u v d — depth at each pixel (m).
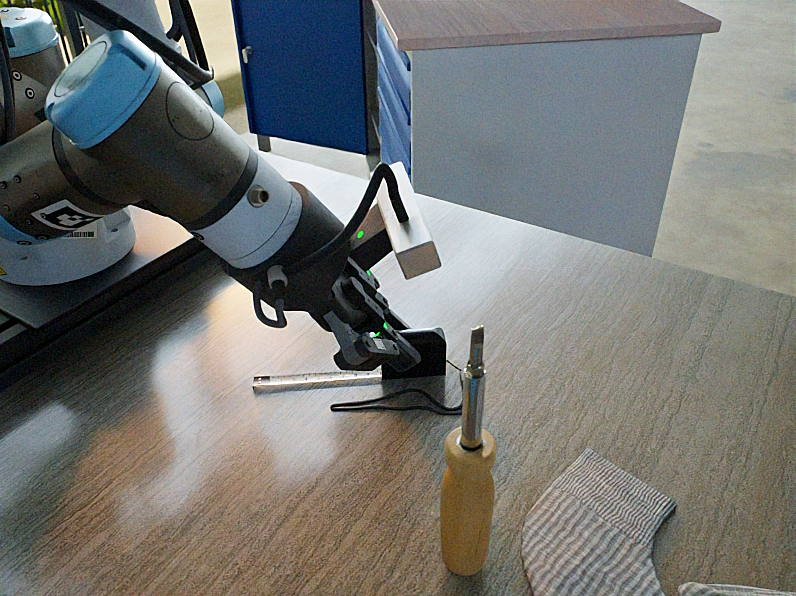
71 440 0.512
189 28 0.471
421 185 1.320
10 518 0.456
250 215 0.398
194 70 0.402
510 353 0.586
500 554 0.428
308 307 0.447
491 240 0.740
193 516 0.455
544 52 1.209
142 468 0.489
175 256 0.670
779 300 0.642
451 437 0.367
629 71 1.252
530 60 1.214
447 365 0.574
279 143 3.093
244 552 0.432
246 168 0.392
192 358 0.587
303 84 2.327
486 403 0.537
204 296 0.662
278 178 0.417
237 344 0.602
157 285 0.662
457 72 1.207
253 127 2.524
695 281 0.670
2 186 0.397
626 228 1.446
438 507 0.457
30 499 0.468
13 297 0.584
